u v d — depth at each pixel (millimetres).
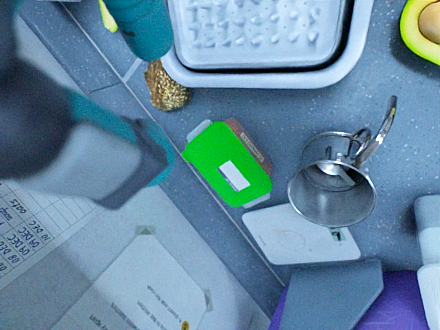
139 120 102
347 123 414
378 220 473
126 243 466
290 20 345
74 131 51
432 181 400
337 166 427
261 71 395
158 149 89
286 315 540
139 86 573
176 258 525
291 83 355
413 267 489
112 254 441
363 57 361
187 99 511
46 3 527
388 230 474
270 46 375
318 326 473
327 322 468
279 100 446
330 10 322
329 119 424
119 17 112
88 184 61
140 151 72
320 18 330
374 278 479
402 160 404
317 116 430
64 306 366
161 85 494
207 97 508
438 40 291
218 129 446
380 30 338
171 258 515
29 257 360
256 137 503
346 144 373
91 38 567
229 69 413
